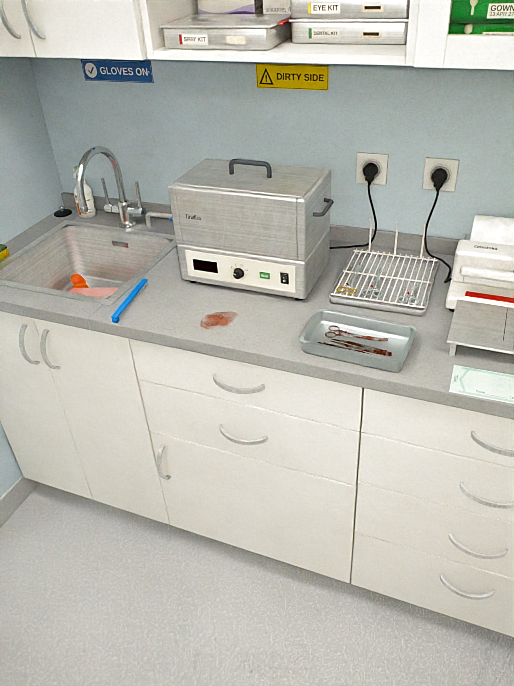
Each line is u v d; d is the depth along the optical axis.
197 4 1.475
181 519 1.882
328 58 1.204
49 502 2.161
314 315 1.375
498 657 1.636
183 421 1.597
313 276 1.500
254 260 1.461
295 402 1.395
